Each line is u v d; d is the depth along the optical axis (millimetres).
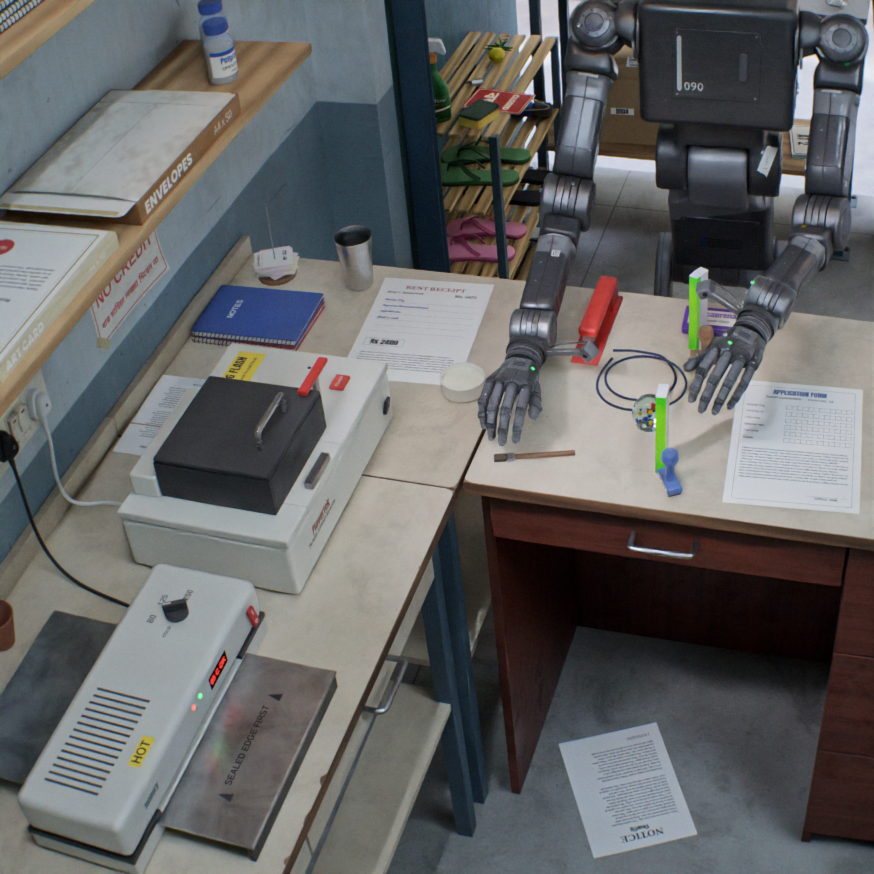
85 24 2081
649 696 2963
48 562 2104
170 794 1714
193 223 2540
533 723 2816
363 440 2202
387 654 1962
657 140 2669
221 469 1968
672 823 2702
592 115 2511
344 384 2215
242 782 1726
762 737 2855
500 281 2630
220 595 1884
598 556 2980
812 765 2788
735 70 2472
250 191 2754
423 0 2966
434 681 2414
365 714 1985
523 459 2237
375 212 3149
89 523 2170
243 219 2741
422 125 3133
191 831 1667
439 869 2647
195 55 2334
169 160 1960
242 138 2685
